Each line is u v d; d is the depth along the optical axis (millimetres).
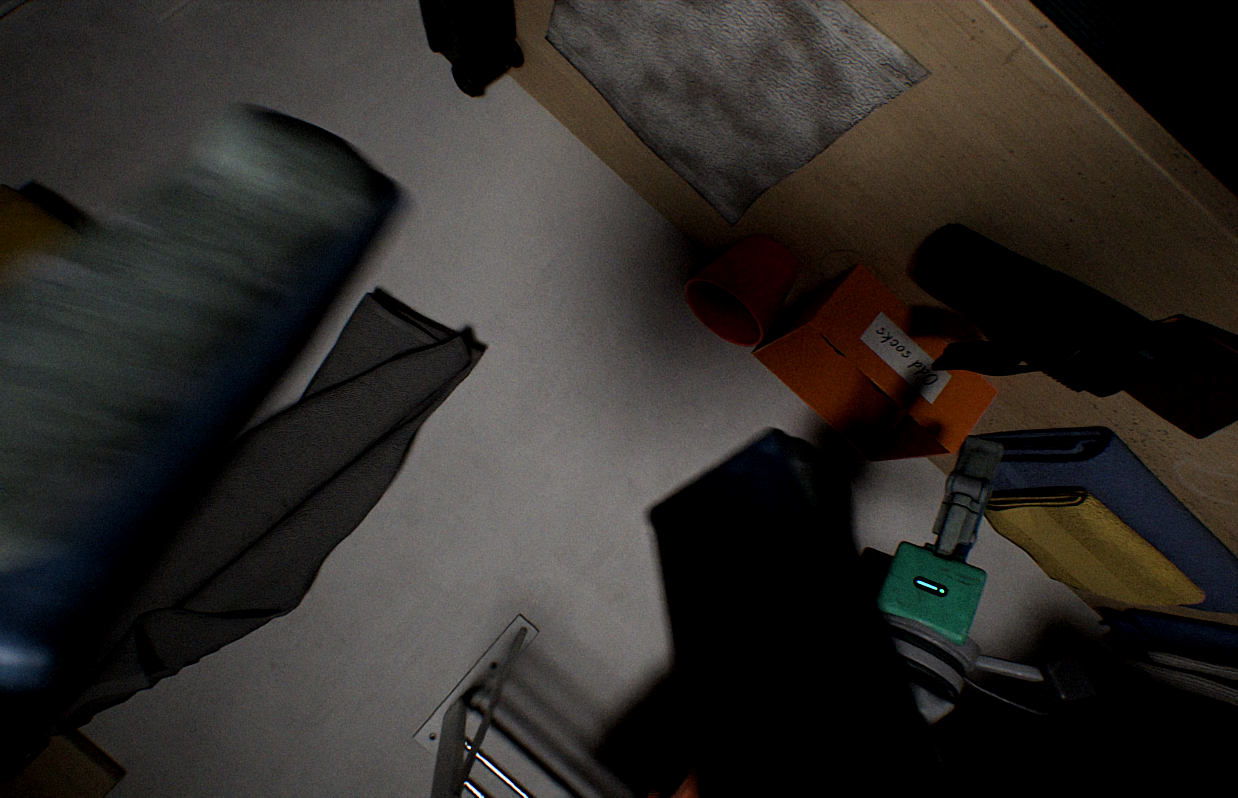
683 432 793
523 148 817
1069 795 808
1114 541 586
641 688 733
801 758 55
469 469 738
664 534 80
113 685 573
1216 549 579
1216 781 751
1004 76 416
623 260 817
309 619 682
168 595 604
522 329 777
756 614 65
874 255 623
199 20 767
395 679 688
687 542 77
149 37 752
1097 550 616
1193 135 927
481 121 812
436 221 780
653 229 832
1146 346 456
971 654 381
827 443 827
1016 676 389
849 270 656
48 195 704
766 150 606
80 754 610
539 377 771
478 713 697
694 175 712
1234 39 849
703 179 707
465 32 679
